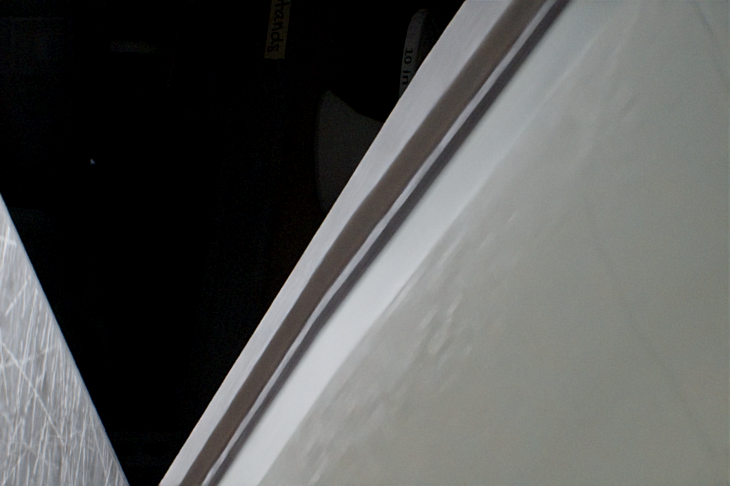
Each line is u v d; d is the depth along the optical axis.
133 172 3.029
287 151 2.284
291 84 2.312
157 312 3.062
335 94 2.464
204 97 2.990
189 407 2.124
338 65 2.534
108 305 2.922
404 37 2.785
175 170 3.165
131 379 2.883
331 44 2.496
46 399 0.613
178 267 3.096
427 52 2.398
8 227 0.583
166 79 3.099
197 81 3.227
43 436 0.611
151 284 3.090
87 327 2.423
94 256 2.891
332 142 2.413
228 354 2.148
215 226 2.231
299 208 2.340
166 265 3.102
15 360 0.589
